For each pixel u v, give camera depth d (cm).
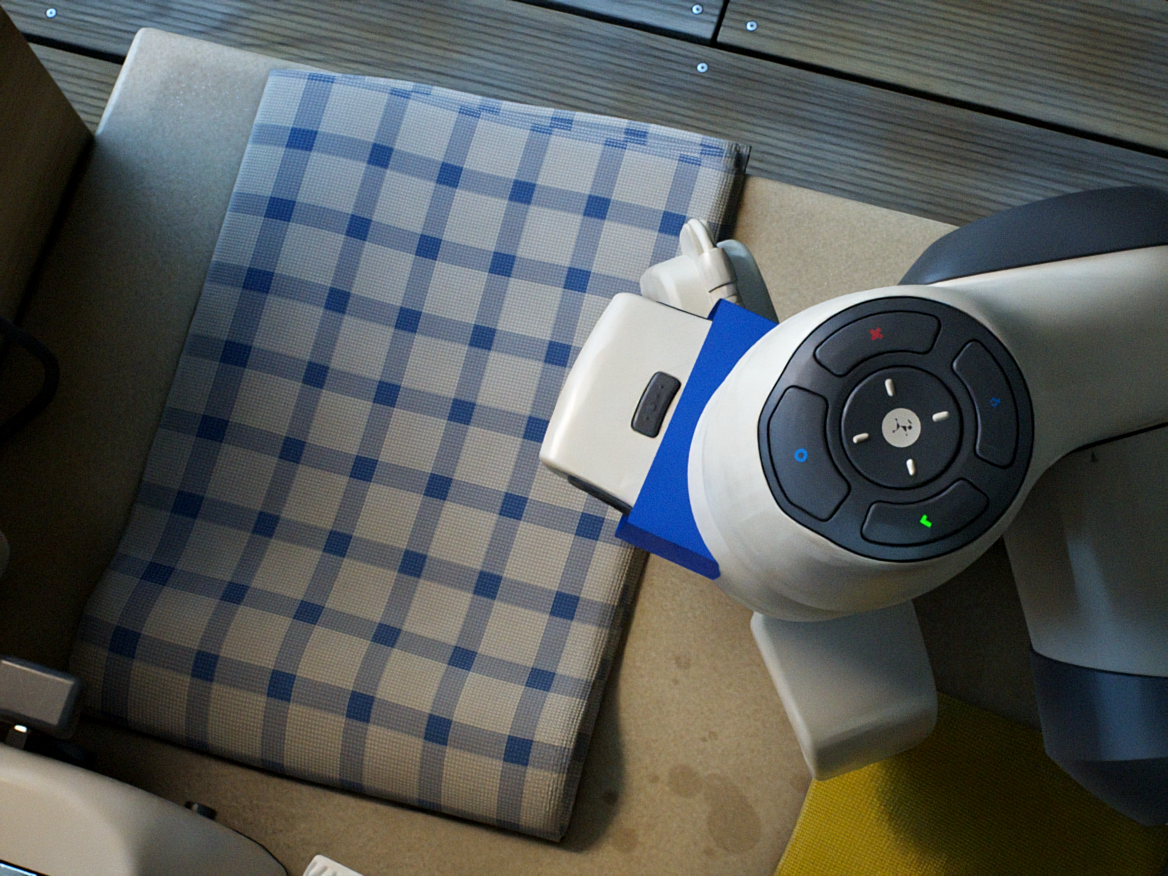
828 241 94.5
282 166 97.0
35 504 93.9
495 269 94.7
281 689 88.0
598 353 72.4
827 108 190.0
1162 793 61.9
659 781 88.1
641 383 71.9
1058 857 85.2
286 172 96.8
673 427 69.7
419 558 91.1
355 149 96.7
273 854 88.5
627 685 89.4
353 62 195.2
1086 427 59.1
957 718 87.3
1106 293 60.6
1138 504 61.1
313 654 88.6
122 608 89.9
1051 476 62.5
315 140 97.1
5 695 74.3
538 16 195.1
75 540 93.2
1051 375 58.3
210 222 97.2
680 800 87.8
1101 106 188.1
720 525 64.3
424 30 195.6
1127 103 188.0
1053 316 59.4
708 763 88.2
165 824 72.7
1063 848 85.3
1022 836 85.5
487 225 95.2
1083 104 188.3
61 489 94.0
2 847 70.0
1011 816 85.8
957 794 86.2
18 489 94.1
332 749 87.7
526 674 88.3
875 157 188.3
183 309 96.0
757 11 193.5
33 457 94.5
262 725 88.1
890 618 77.1
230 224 96.6
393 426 93.0
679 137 96.1
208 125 98.6
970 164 187.4
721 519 63.6
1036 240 62.4
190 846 74.0
